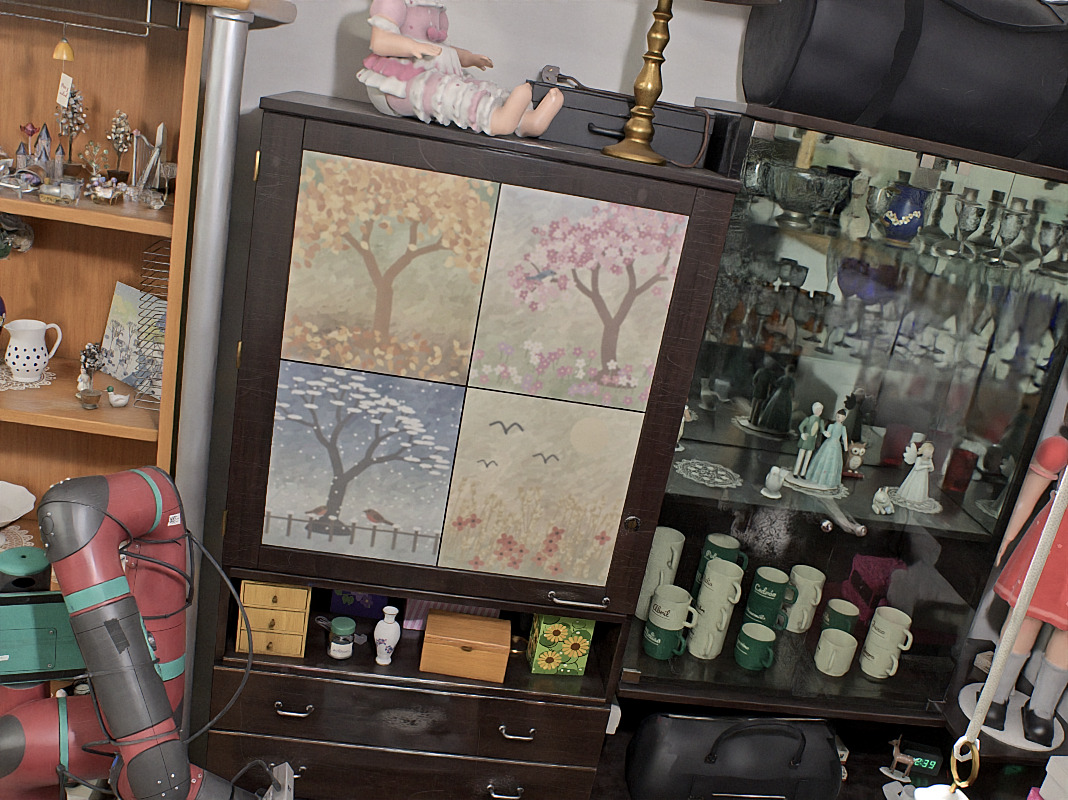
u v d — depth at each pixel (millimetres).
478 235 1716
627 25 1994
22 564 1482
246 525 1851
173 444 1818
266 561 1878
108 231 2009
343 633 1976
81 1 1864
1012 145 1819
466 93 1597
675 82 2038
